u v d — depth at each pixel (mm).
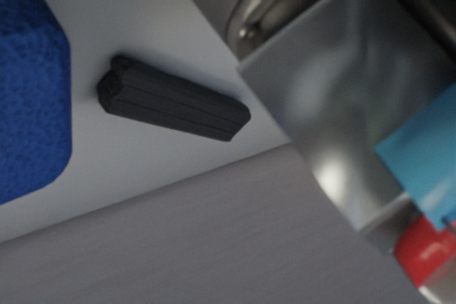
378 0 121
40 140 184
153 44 234
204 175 337
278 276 314
